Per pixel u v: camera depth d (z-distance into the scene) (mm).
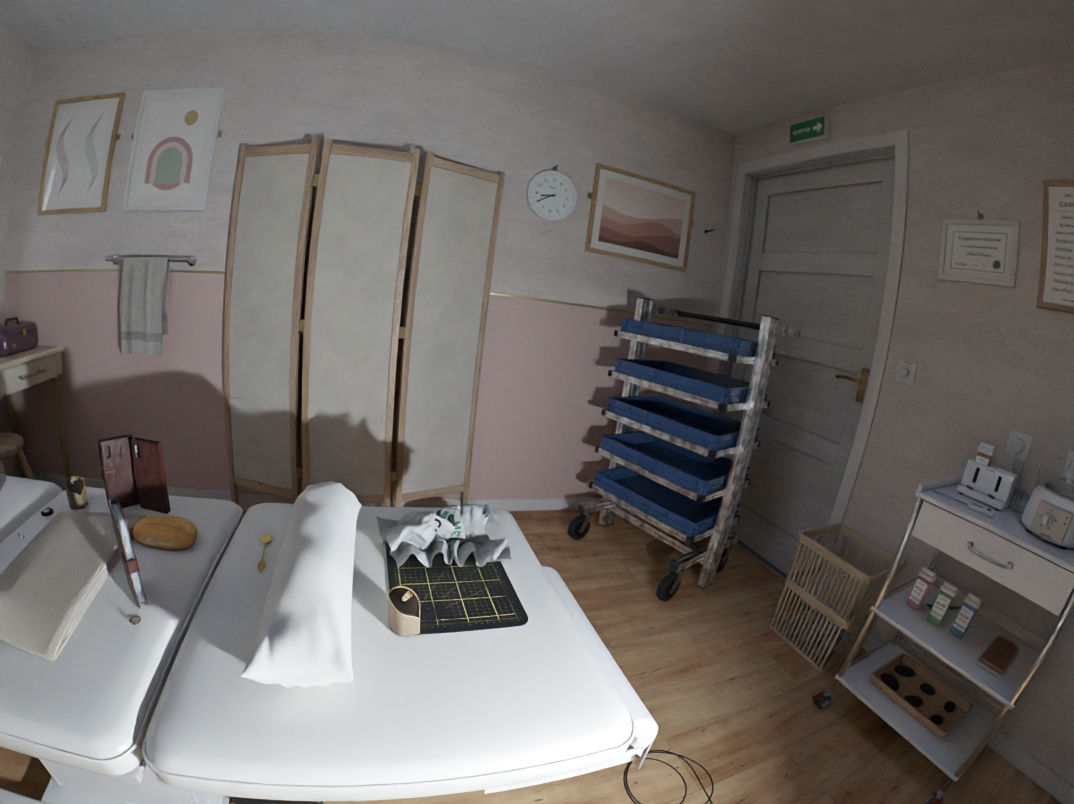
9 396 1401
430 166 1728
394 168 1683
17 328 1235
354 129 1745
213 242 1676
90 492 756
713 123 2195
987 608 964
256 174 1602
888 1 827
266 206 1630
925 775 768
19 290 1356
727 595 1805
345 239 1698
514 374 2254
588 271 2238
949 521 876
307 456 1852
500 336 2186
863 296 1665
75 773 447
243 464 1881
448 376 2057
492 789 543
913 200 1315
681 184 2271
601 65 1798
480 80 1843
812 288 1943
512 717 498
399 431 1959
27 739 243
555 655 623
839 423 1782
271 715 422
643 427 1912
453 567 817
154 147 1458
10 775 410
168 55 1354
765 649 1447
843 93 1472
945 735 780
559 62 1825
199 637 506
